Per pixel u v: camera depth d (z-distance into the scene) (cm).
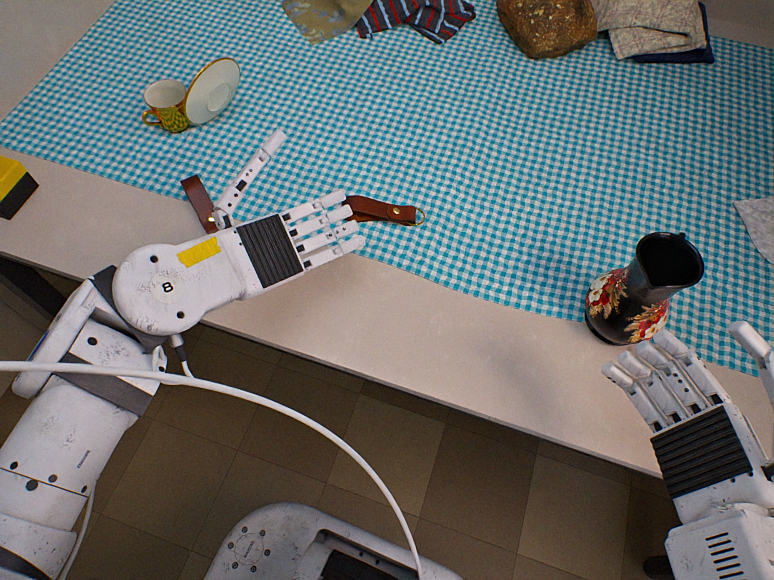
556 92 90.2
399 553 95.1
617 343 67.6
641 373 50.4
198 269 48.9
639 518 133.8
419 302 70.7
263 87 89.1
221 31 95.6
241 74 90.4
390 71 91.6
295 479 136.3
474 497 135.3
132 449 138.9
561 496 135.9
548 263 73.7
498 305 70.7
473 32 97.3
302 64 92.0
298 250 62.6
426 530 131.3
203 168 80.4
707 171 82.4
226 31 95.7
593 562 128.8
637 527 132.8
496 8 100.9
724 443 43.7
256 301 70.2
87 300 44.5
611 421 63.6
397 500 134.5
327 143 83.4
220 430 141.8
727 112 88.8
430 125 85.7
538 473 138.5
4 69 83.0
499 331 68.9
